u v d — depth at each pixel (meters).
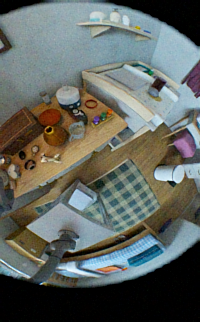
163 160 1.072
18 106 0.479
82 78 0.554
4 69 0.224
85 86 0.588
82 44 0.264
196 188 0.667
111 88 0.414
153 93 0.372
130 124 0.529
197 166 0.547
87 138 0.444
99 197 0.885
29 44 0.165
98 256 0.425
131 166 1.138
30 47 0.185
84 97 0.521
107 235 0.278
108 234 0.280
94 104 0.496
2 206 0.169
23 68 0.280
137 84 0.433
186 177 0.858
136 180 1.068
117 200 1.025
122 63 0.488
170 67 0.405
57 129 0.369
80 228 0.317
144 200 0.945
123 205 0.984
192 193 0.672
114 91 0.416
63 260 0.438
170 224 0.572
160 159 1.087
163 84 0.321
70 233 0.297
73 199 0.894
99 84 0.459
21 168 0.444
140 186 1.030
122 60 0.487
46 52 0.251
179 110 0.784
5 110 0.436
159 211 0.804
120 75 0.475
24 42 0.142
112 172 1.155
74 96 0.395
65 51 0.286
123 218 0.907
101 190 1.104
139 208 0.917
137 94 0.417
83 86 0.608
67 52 0.297
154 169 1.065
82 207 0.852
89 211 1.027
